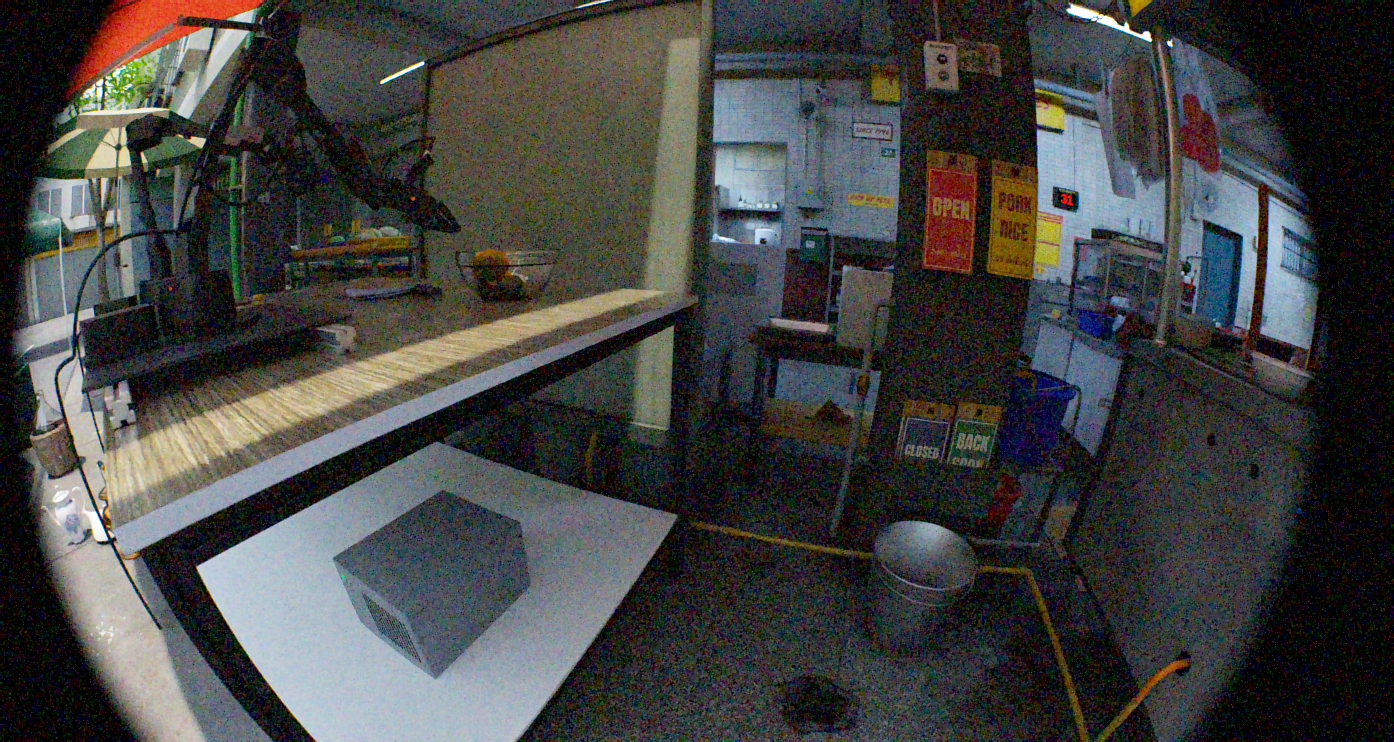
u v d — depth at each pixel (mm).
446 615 617
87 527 631
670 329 1229
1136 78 533
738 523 1482
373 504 1053
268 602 615
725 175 8661
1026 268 848
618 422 1338
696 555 1313
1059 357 2119
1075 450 1870
